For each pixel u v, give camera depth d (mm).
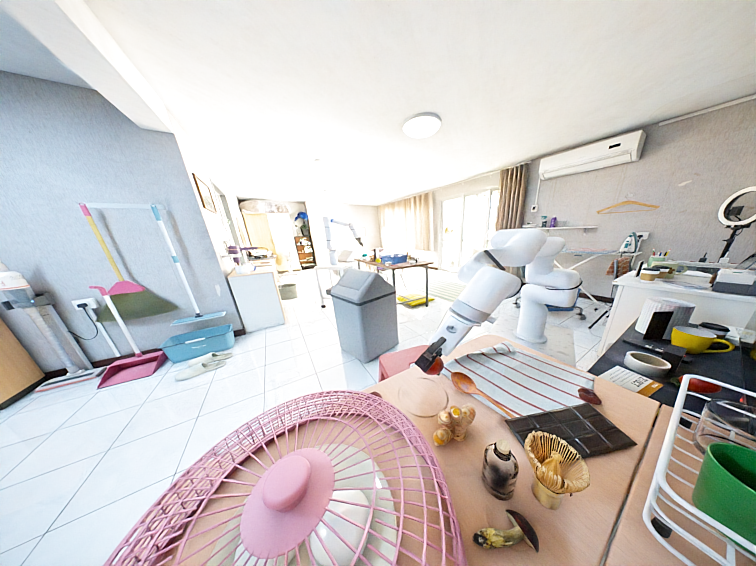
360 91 1288
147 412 1075
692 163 1726
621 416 360
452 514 197
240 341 1785
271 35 911
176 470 798
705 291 945
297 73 1128
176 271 1563
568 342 819
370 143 2031
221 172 2736
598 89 1354
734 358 704
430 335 1766
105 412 1085
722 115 1575
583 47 1032
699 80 1304
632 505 246
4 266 1116
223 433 943
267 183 3372
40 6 626
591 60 1115
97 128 1227
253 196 4367
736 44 1048
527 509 246
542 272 715
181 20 835
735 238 1638
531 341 825
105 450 885
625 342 818
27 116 1103
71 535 630
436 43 980
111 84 942
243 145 1971
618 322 1213
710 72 1238
